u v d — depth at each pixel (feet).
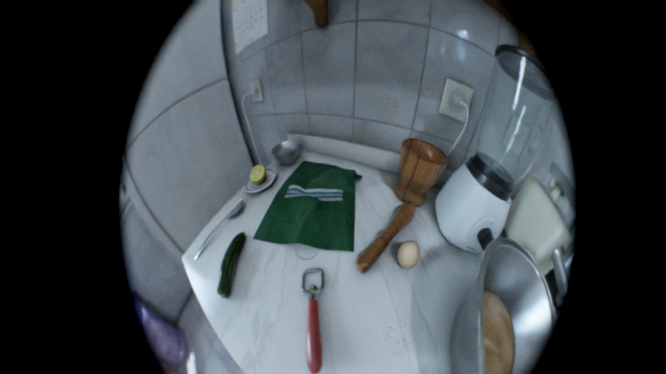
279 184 1.276
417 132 1.147
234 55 1.186
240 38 0.993
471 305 0.378
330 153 1.637
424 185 0.919
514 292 0.402
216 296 0.556
